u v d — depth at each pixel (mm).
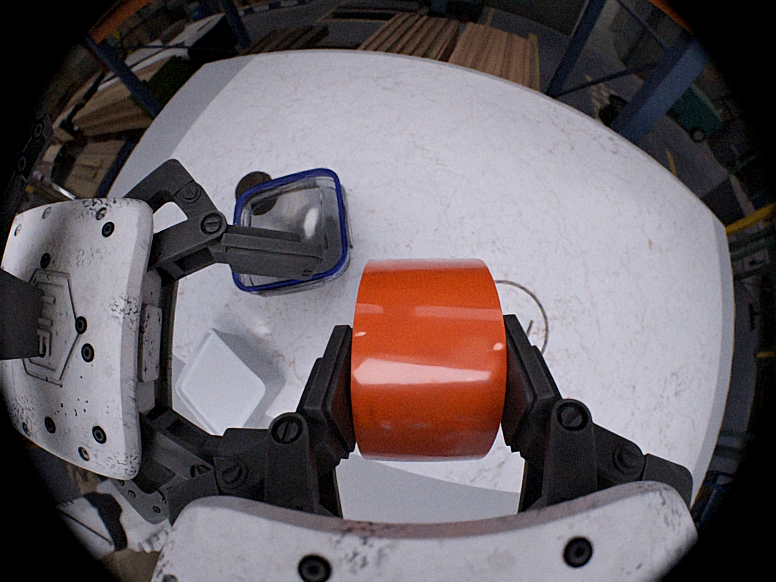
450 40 1050
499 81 447
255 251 88
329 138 418
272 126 436
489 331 80
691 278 332
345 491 298
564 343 328
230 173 416
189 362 271
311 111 438
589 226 365
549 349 328
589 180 384
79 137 1772
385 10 1776
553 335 332
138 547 167
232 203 400
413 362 79
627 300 334
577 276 348
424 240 368
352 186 392
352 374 80
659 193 378
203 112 474
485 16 1892
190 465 61
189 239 78
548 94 1248
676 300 326
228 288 367
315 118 432
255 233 95
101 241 51
